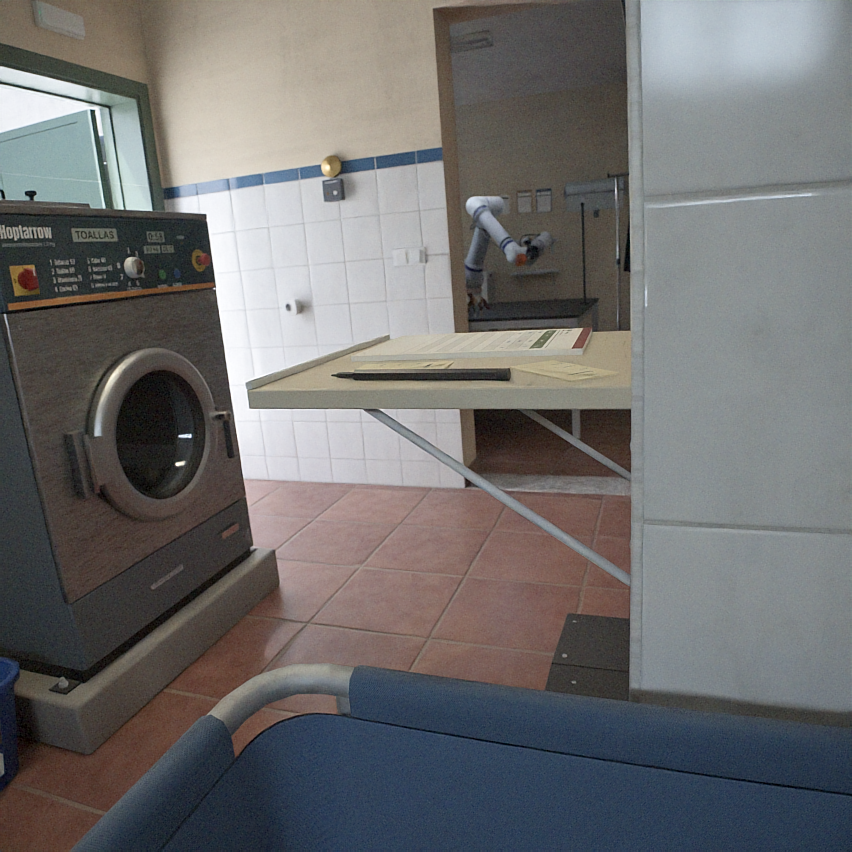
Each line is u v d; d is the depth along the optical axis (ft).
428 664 6.226
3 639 5.671
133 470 7.395
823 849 1.240
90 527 5.436
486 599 7.333
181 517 6.510
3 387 4.865
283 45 10.036
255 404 1.686
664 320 1.296
